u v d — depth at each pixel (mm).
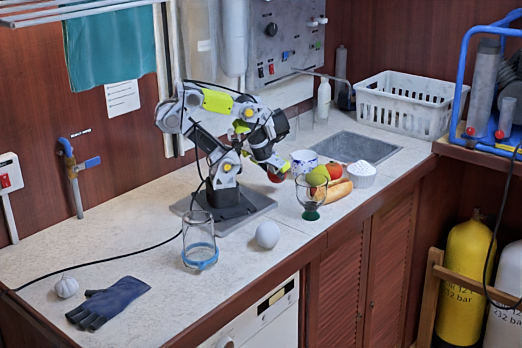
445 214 2249
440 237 2279
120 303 1225
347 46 2435
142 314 1216
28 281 1327
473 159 1795
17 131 1402
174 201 1663
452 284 2162
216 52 1826
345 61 2345
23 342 1315
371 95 2105
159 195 1697
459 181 2268
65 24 1239
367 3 2314
